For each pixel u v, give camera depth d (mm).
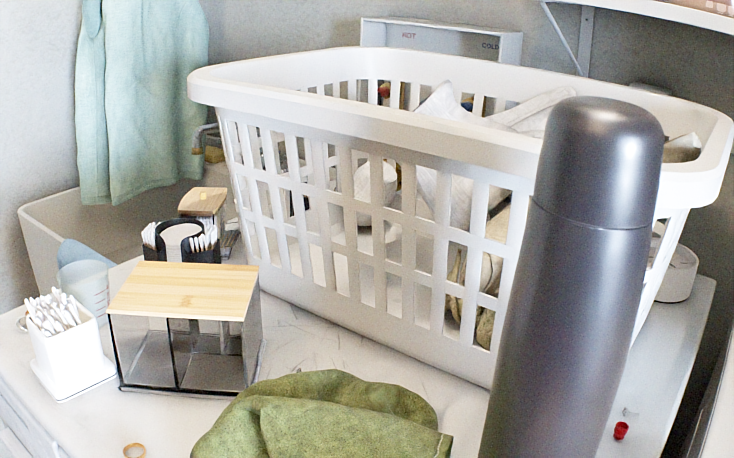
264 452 453
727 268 934
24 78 1217
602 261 292
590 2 681
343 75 862
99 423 498
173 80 1335
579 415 327
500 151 426
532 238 318
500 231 589
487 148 432
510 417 348
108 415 509
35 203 1283
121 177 1278
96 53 1200
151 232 697
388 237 884
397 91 886
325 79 833
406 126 468
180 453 476
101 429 491
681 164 392
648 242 301
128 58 1194
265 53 1443
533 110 764
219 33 1520
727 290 943
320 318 685
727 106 858
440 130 452
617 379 329
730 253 924
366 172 849
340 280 760
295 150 587
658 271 461
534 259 316
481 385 572
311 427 446
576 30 984
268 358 610
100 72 1206
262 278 715
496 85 795
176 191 1617
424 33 1163
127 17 1154
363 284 753
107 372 551
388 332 617
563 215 296
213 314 511
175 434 497
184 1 1296
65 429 483
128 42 1178
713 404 574
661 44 899
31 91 1243
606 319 303
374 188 545
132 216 1524
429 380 586
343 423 453
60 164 1366
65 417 498
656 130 278
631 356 623
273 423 443
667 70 907
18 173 1274
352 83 877
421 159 499
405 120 469
